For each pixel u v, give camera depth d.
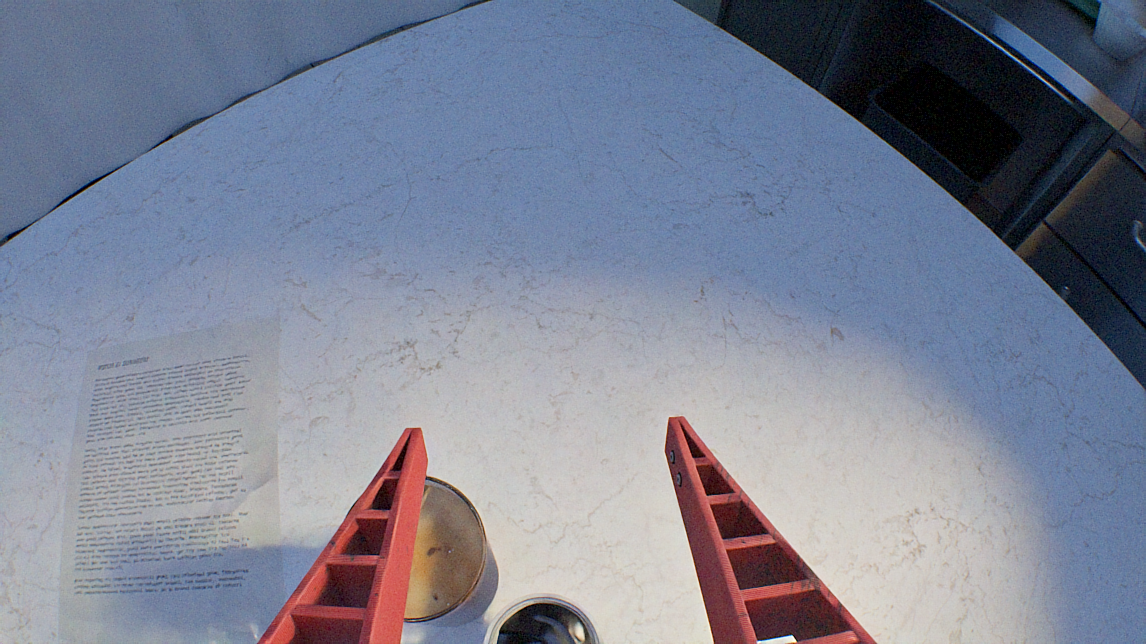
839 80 1.289
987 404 0.457
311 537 0.366
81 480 0.361
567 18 0.737
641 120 0.621
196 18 0.499
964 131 1.344
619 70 0.673
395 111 0.606
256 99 0.614
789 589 0.089
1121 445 0.439
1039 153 1.344
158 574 0.334
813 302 0.503
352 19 0.644
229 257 0.487
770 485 0.410
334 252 0.497
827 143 0.633
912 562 0.378
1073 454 0.432
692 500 0.115
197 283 0.469
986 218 1.528
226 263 0.483
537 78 0.652
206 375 0.422
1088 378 0.481
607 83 0.655
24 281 0.455
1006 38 0.764
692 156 0.595
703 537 0.106
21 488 0.348
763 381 0.456
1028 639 0.340
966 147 1.363
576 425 0.427
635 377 0.451
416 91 0.627
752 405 0.444
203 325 0.447
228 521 0.363
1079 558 0.376
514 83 0.644
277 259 0.489
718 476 0.119
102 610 0.312
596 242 0.521
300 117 0.596
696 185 0.571
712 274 0.511
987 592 0.364
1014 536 0.389
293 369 0.433
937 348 0.487
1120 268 0.789
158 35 0.485
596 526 0.387
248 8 0.534
